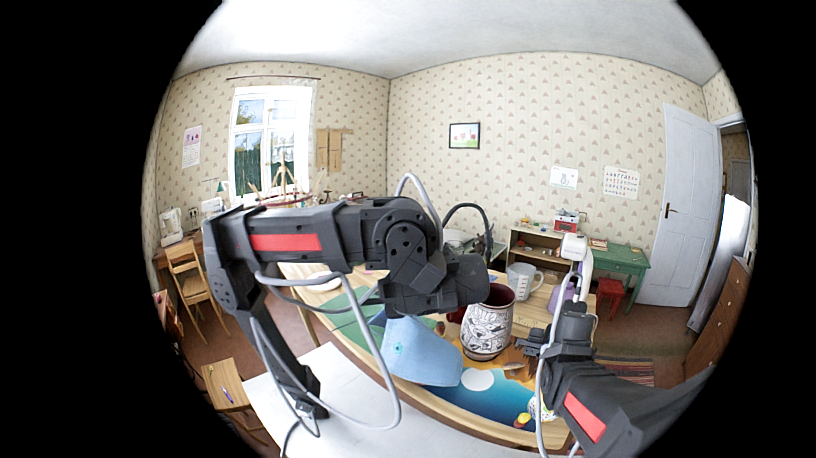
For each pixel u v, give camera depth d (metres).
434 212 0.249
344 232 0.189
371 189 3.303
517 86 2.140
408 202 0.221
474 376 0.419
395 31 1.622
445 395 0.363
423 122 2.927
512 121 2.272
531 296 0.750
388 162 3.439
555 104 1.966
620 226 1.813
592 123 1.795
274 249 0.172
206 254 0.127
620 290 1.420
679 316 1.080
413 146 3.099
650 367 0.745
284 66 1.666
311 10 0.905
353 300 0.188
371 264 0.201
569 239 0.582
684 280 1.197
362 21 1.330
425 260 0.203
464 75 2.451
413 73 2.860
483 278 0.238
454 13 1.336
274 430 0.133
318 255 0.186
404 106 3.061
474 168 2.646
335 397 0.327
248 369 0.682
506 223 2.550
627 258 1.488
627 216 1.753
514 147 2.326
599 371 0.141
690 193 1.112
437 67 2.627
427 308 0.223
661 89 1.179
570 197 2.088
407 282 0.204
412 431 0.278
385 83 3.073
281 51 1.378
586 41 1.359
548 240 2.278
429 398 0.355
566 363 0.199
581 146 1.918
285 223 0.171
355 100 2.719
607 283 1.563
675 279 1.271
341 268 0.194
